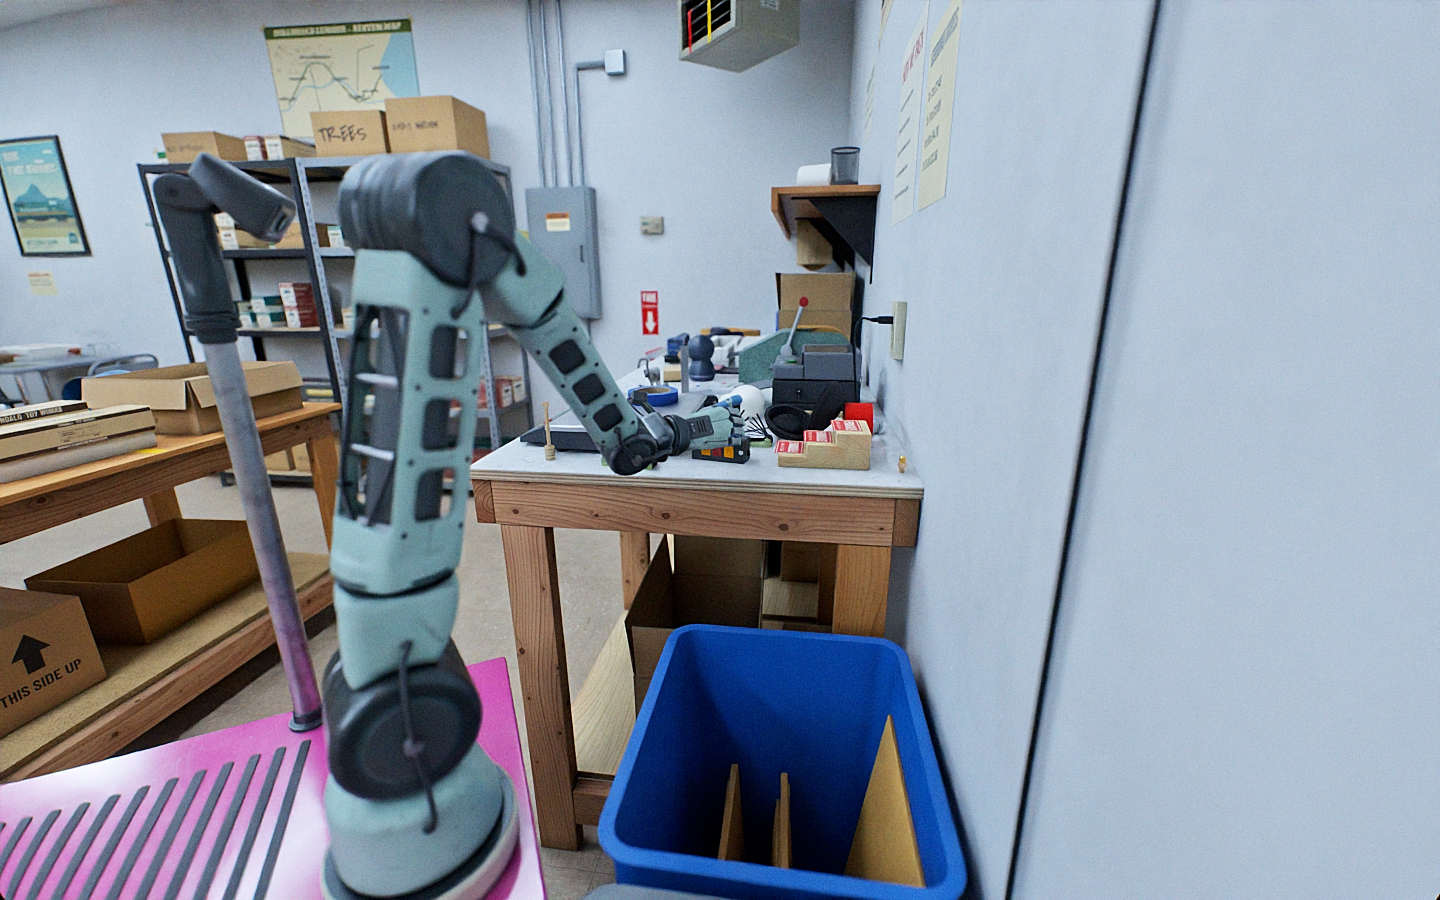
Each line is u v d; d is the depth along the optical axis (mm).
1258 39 264
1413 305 193
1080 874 398
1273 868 242
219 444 1668
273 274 3603
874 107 1804
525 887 595
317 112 2882
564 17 2968
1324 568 223
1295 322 239
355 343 510
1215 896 274
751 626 1711
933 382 890
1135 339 352
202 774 733
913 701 798
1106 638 373
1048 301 479
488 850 590
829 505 965
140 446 1518
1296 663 234
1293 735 234
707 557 1671
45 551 2720
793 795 1022
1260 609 252
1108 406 380
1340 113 222
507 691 878
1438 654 182
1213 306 286
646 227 3175
